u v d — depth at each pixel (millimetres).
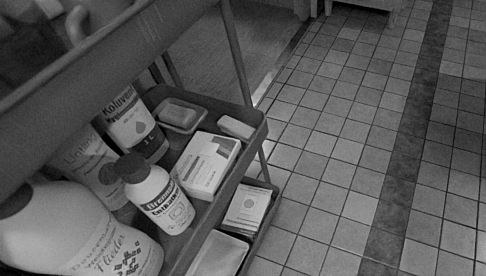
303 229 918
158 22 278
